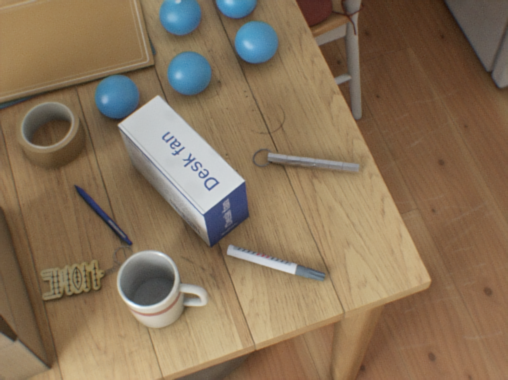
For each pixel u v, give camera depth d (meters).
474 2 2.055
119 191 1.216
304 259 1.152
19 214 1.207
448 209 1.985
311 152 1.230
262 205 1.194
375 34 2.238
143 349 1.103
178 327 1.115
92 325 1.122
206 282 1.144
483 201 1.990
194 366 1.092
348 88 2.161
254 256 1.140
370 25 2.253
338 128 1.247
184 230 1.182
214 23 1.352
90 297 1.141
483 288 1.888
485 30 2.048
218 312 1.122
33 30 1.355
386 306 1.881
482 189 2.006
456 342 1.833
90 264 1.158
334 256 1.152
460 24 2.184
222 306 1.126
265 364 1.833
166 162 1.102
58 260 1.170
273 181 1.211
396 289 1.125
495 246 1.935
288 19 1.348
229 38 1.337
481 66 2.173
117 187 1.220
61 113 1.261
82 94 1.300
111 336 1.114
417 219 1.978
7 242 1.134
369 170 1.211
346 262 1.147
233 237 1.173
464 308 1.868
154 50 1.328
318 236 1.167
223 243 1.169
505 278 1.896
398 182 2.026
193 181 1.086
